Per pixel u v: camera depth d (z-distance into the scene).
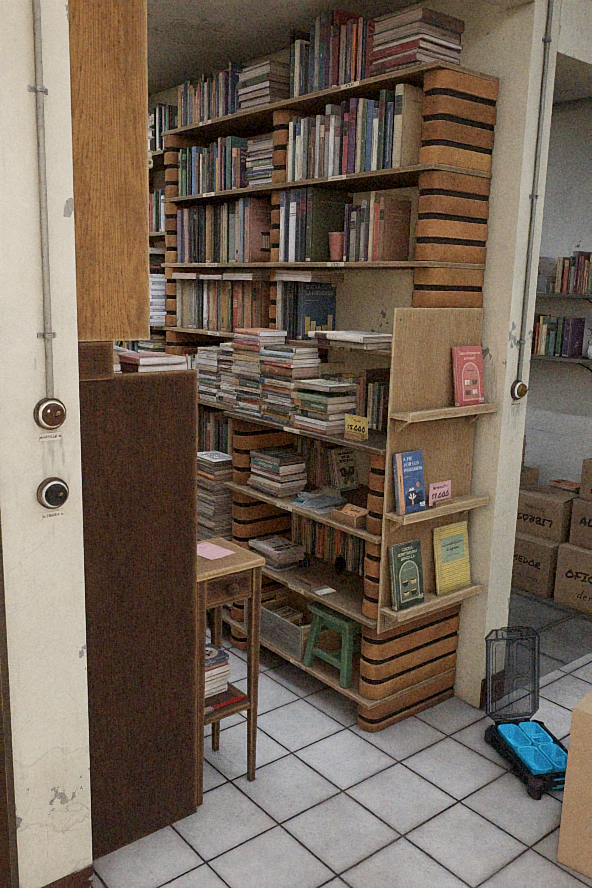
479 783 2.778
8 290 1.758
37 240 1.780
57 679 2.002
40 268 1.795
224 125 3.780
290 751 2.939
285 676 3.501
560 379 4.889
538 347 4.761
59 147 1.776
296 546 3.531
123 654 2.301
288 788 2.723
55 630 1.975
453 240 2.879
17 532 1.868
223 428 4.018
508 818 2.598
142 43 2.021
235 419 3.557
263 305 3.696
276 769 2.828
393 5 3.160
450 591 3.109
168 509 2.314
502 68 2.863
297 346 3.309
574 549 4.283
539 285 4.694
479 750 2.978
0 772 1.976
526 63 2.785
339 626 3.166
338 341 3.142
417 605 2.974
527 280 2.955
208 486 3.791
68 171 1.798
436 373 2.915
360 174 3.006
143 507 2.259
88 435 2.112
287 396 3.254
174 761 2.490
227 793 2.687
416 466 2.887
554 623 4.137
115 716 2.320
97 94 1.969
